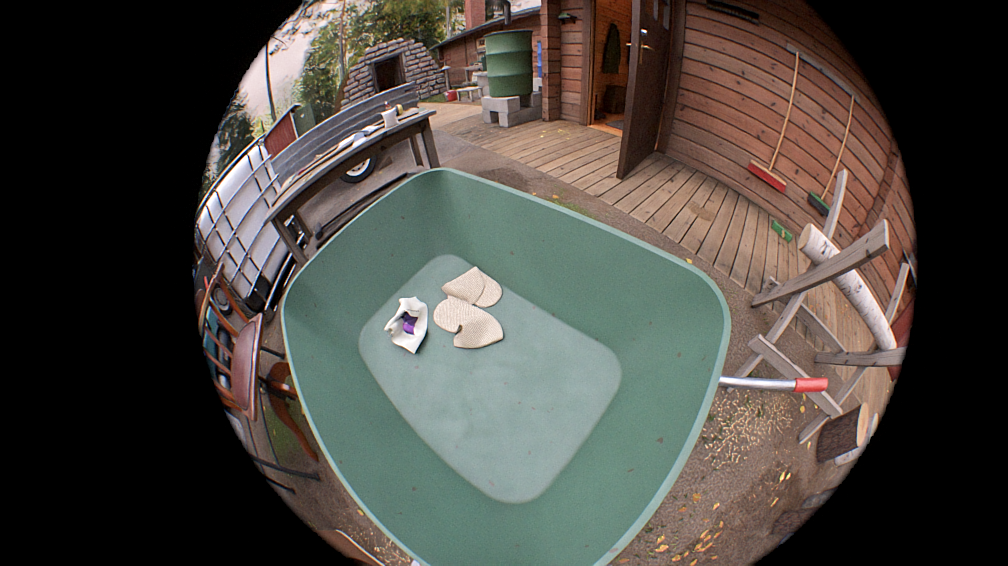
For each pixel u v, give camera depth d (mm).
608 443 322
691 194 1630
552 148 2090
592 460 310
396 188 566
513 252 577
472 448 365
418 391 437
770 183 1424
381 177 1938
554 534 175
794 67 578
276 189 831
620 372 482
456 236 682
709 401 226
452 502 224
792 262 1167
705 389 241
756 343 601
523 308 597
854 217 724
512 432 397
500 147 2146
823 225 1092
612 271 455
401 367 471
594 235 449
